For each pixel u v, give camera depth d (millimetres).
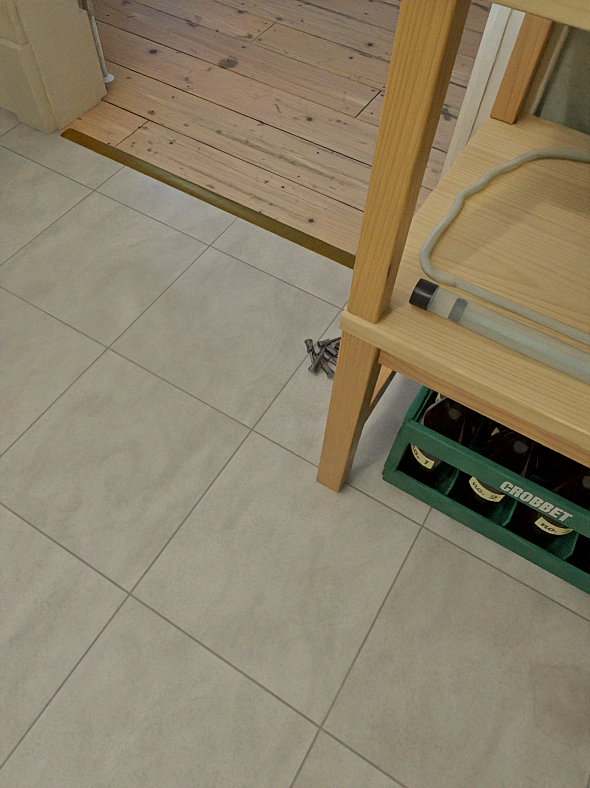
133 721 699
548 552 777
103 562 800
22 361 976
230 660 738
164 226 1163
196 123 1354
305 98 1424
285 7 1669
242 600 779
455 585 799
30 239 1131
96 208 1185
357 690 725
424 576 804
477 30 1633
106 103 1385
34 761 674
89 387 952
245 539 824
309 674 733
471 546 829
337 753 688
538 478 814
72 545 811
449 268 572
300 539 826
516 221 613
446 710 716
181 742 689
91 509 840
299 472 882
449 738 700
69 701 708
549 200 633
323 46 1560
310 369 967
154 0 1667
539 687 733
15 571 789
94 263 1102
